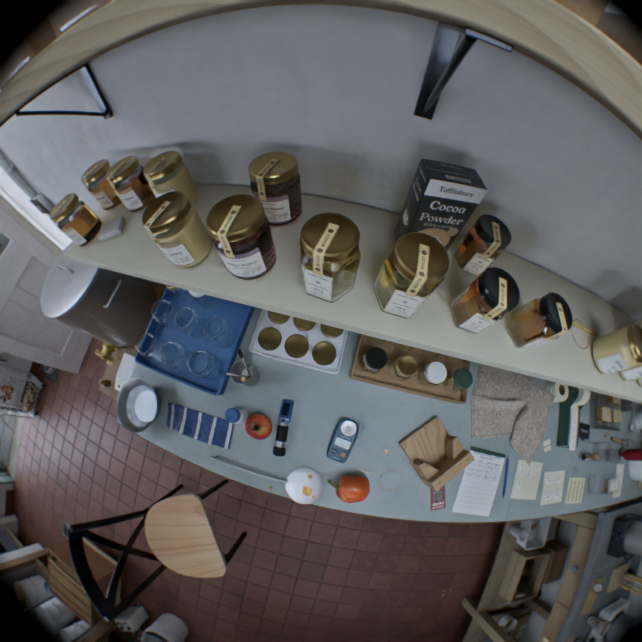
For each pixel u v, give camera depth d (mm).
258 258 293
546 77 128
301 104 251
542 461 608
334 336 714
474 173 236
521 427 636
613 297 365
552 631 349
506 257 386
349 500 512
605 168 176
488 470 596
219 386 650
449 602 994
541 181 247
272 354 695
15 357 1081
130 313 729
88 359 1456
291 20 144
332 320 318
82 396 1342
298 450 608
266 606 960
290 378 678
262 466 584
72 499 1015
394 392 681
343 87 220
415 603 1004
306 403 656
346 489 515
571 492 557
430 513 555
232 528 1168
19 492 862
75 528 424
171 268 333
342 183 371
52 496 969
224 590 976
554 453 617
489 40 52
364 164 327
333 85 220
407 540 1201
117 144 313
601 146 157
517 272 375
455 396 680
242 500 1250
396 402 671
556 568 790
